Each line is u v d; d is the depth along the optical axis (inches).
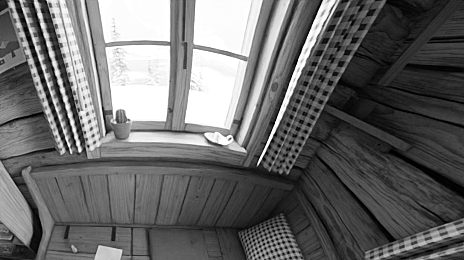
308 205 16.17
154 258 33.87
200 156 23.99
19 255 57.46
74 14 8.79
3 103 19.93
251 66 10.18
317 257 13.79
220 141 21.18
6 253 58.61
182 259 32.55
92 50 14.25
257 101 12.75
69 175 30.91
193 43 11.04
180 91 17.62
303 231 17.89
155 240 36.12
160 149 24.72
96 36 12.79
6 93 18.45
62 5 6.66
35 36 8.95
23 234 41.68
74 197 36.47
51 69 13.37
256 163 21.68
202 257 31.82
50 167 30.90
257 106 13.36
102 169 28.74
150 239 36.95
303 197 17.38
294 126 9.66
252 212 29.73
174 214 35.72
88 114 18.77
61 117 18.62
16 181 36.88
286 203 22.98
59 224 44.45
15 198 37.55
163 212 35.86
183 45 11.28
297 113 8.42
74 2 7.67
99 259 36.85
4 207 33.77
